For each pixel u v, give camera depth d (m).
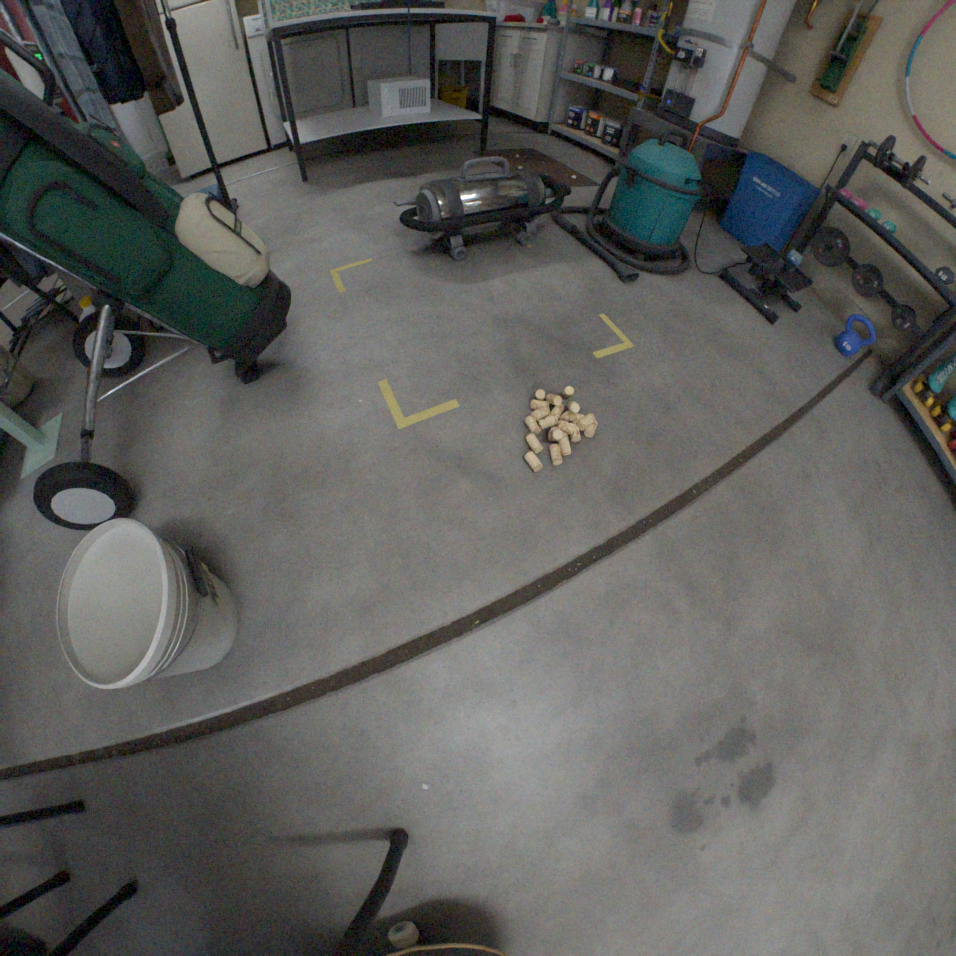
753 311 1.207
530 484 0.787
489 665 0.614
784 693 0.568
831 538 0.747
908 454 0.930
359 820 0.464
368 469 0.786
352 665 0.603
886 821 0.352
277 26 0.827
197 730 0.508
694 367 0.999
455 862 0.435
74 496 0.531
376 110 1.662
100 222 0.339
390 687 0.586
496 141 2.007
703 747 0.530
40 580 0.578
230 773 0.474
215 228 0.514
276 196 1.497
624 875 0.412
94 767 0.409
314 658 0.599
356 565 0.688
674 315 1.117
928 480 0.876
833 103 0.778
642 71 1.573
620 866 0.423
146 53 0.496
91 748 0.430
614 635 0.643
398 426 0.840
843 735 0.497
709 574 0.702
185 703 0.524
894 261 0.943
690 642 0.634
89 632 0.396
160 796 0.419
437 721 0.562
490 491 0.775
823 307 1.360
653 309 1.120
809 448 0.888
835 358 1.146
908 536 0.752
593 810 0.484
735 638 0.634
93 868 0.288
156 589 0.580
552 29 1.468
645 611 0.665
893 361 1.149
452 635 0.643
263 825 0.435
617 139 1.848
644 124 1.423
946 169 0.514
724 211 1.546
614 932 0.346
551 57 1.671
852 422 0.968
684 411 0.912
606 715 0.571
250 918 0.325
